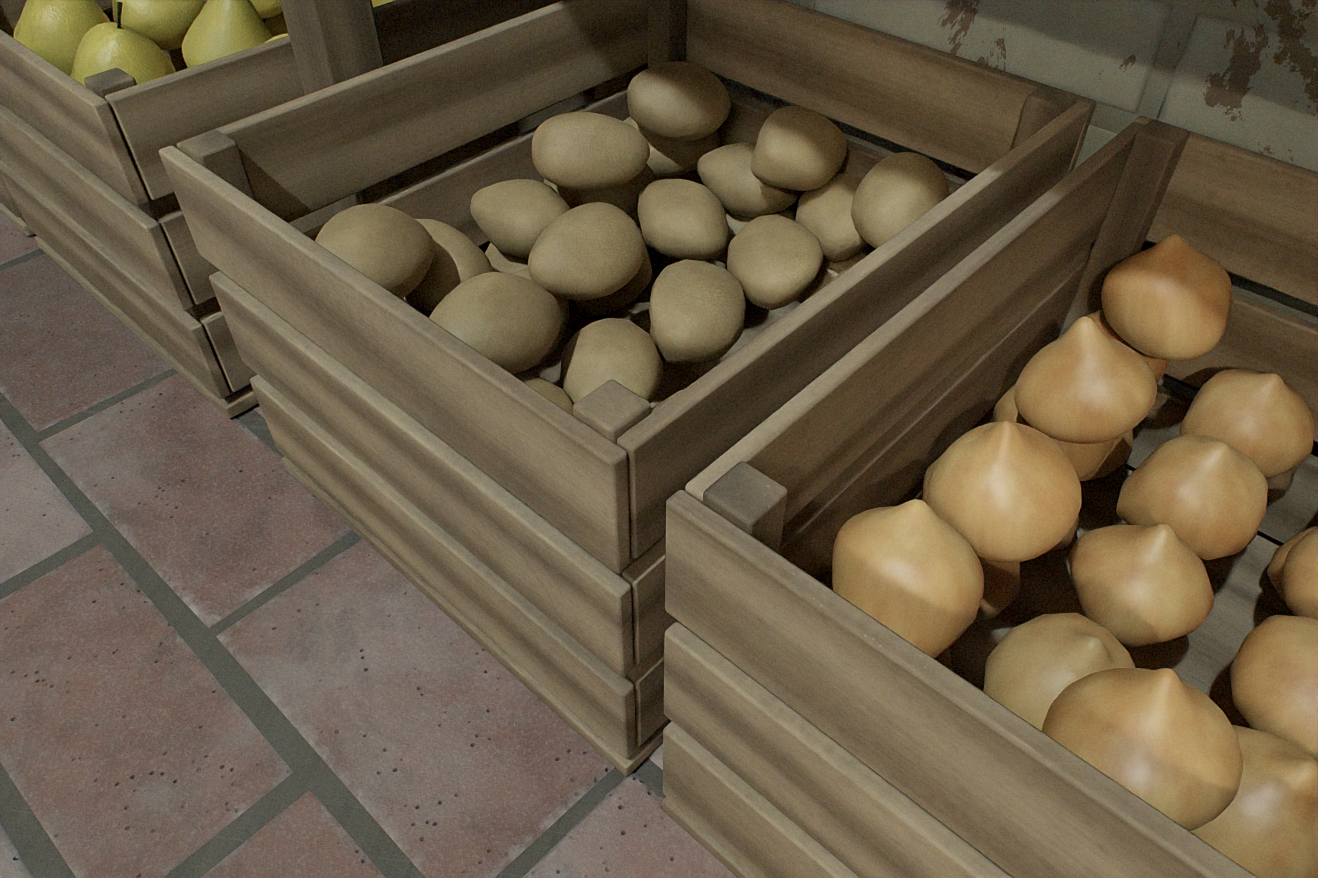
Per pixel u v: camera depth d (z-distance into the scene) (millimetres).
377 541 614
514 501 433
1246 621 573
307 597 597
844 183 650
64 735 531
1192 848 243
